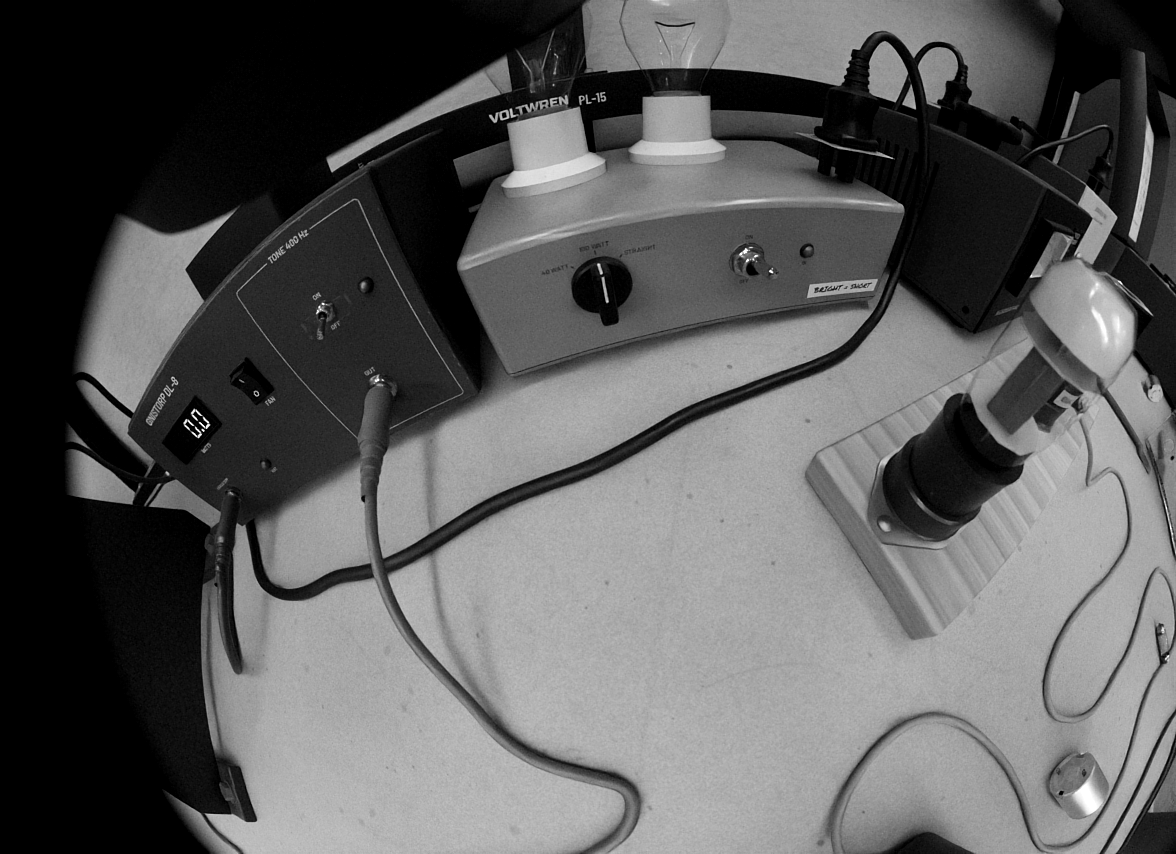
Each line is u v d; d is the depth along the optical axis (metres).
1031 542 0.123
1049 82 0.215
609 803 0.079
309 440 0.111
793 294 0.178
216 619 0.074
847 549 0.127
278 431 0.095
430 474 0.142
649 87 0.203
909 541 0.108
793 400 0.164
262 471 0.099
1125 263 0.201
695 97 0.130
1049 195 0.093
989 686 0.093
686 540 0.129
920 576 0.103
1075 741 0.066
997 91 0.279
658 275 0.144
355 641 0.098
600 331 0.158
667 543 0.129
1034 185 0.097
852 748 0.088
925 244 0.188
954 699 0.093
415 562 0.120
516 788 0.078
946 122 0.193
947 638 0.106
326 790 0.052
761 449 0.150
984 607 0.110
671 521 0.133
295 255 0.058
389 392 0.116
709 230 0.133
